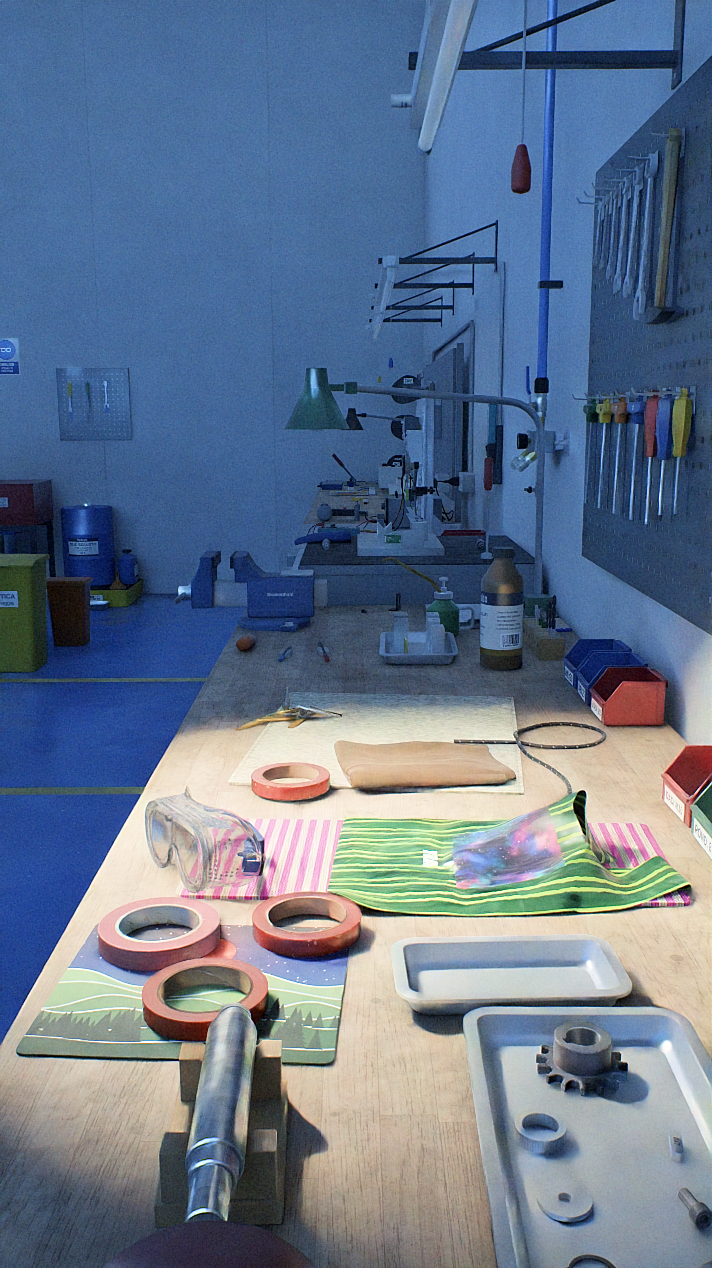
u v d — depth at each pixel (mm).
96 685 5827
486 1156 709
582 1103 799
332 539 3476
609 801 1431
